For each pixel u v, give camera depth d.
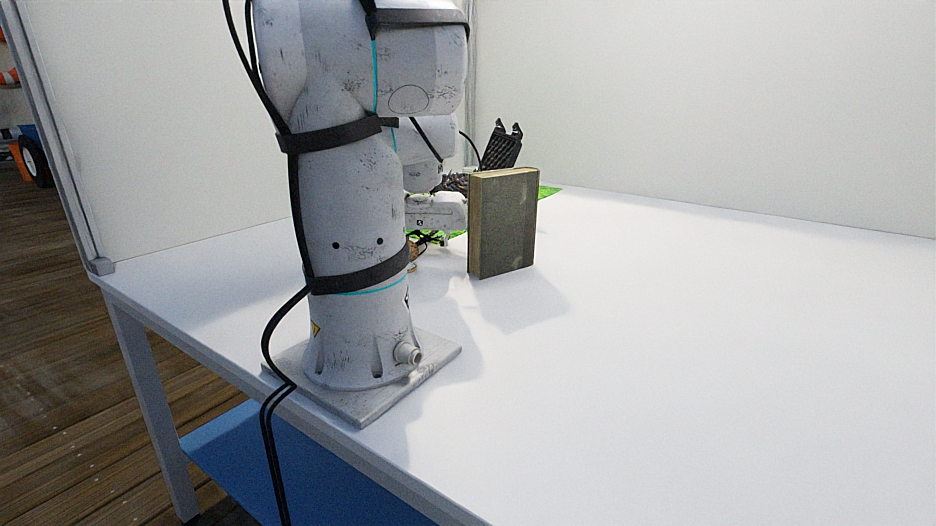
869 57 1.097
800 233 1.158
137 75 0.883
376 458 0.470
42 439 1.415
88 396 1.597
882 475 0.449
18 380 1.675
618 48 1.409
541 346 0.656
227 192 1.079
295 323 0.707
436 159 0.809
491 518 0.400
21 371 1.725
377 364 0.552
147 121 0.914
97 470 1.304
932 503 0.420
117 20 0.839
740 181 1.332
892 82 1.088
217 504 1.206
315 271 0.508
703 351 0.650
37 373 1.716
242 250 0.995
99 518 1.162
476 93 1.744
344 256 0.491
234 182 1.088
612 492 0.427
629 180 1.515
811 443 0.488
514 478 0.440
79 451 1.366
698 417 0.523
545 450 0.474
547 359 0.626
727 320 0.734
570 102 1.547
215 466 1.032
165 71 0.920
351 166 0.457
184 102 0.961
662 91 1.376
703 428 0.507
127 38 0.858
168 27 0.907
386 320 0.540
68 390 1.625
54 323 2.054
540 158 1.675
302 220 0.492
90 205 0.869
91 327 2.027
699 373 0.601
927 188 1.110
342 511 0.931
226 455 1.063
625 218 1.261
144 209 0.945
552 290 0.829
